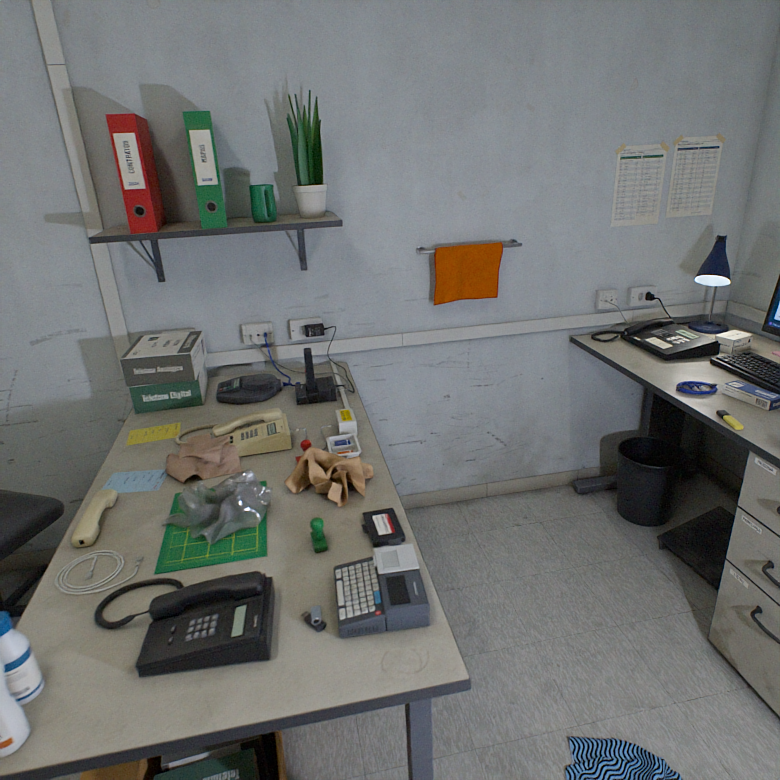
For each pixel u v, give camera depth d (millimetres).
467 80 1993
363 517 1275
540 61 2016
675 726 1583
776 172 2216
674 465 2266
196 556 1182
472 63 1976
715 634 1777
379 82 1941
